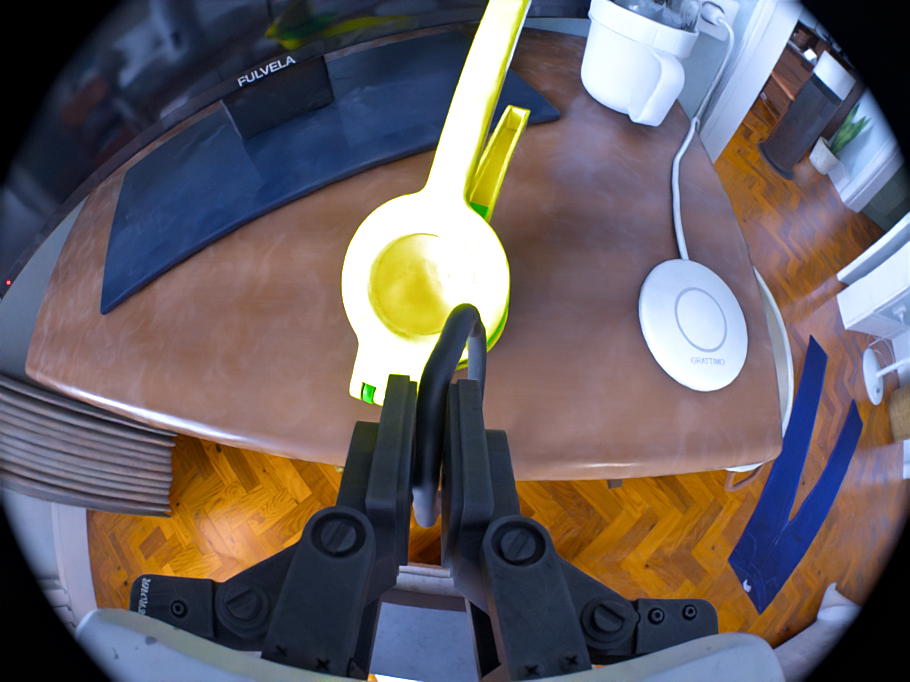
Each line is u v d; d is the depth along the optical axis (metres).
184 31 0.128
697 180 0.271
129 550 0.789
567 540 0.879
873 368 0.989
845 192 1.403
